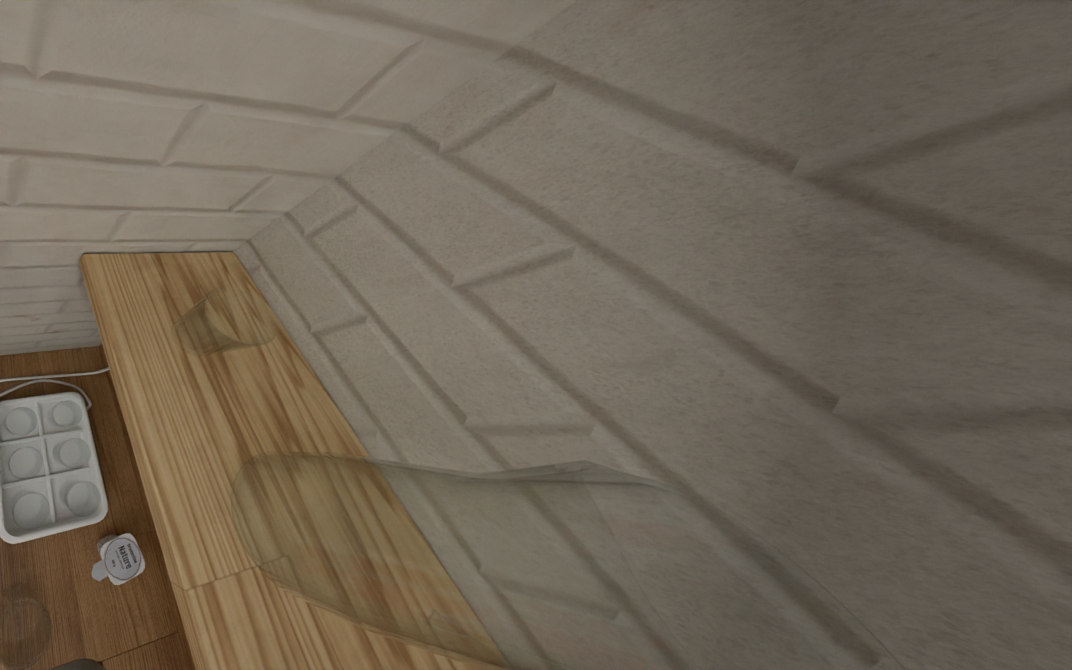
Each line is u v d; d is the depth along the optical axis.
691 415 0.175
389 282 0.298
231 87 0.225
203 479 0.270
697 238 0.173
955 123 0.127
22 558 0.606
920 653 0.134
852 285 0.143
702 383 0.172
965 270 0.127
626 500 0.193
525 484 0.228
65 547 0.629
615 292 0.195
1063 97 0.115
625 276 0.192
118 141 0.253
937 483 0.131
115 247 0.408
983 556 0.125
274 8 0.183
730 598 0.167
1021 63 0.119
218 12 0.180
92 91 0.212
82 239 0.379
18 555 0.608
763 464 0.159
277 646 0.216
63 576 0.602
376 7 0.190
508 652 0.237
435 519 0.272
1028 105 0.119
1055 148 0.116
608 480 0.198
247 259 0.448
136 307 0.368
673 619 0.181
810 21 0.149
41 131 0.234
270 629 0.220
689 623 0.177
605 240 0.198
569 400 0.211
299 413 0.326
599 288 0.200
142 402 0.300
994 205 0.123
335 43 0.207
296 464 0.294
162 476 0.265
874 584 0.140
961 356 0.127
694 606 0.175
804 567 0.152
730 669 0.167
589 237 0.203
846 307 0.144
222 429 0.300
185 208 0.352
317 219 0.358
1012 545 0.122
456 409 0.259
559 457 0.215
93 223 0.352
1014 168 0.120
